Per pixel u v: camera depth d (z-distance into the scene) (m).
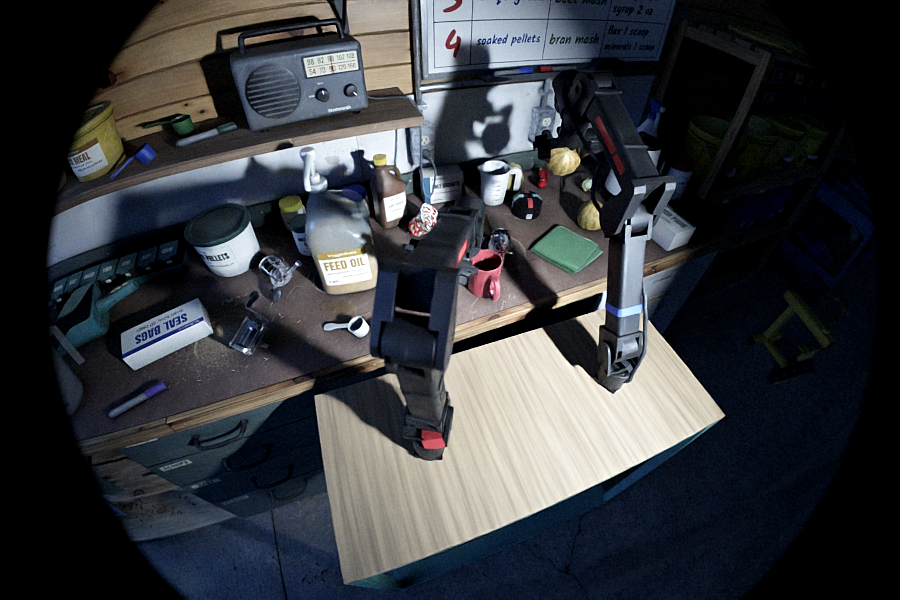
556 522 1.240
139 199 0.903
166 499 1.230
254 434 0.870
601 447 0.692
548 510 1.253
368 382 0.773
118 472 0.945
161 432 0.683
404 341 0.384
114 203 0.874
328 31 0.840
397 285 0.406
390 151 1.133
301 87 0.755
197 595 1.079
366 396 0.751
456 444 0.690
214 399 0.719
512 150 1.316
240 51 0.687
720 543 1.272
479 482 0.644
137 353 0.730
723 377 1.804
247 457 0.927
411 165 1.196
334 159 1.077
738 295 2.214
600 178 1.368
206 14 0.700
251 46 0.791
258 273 0.972
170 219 0.981
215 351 0.798
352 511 0.602
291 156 1.017
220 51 0.768
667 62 1.289
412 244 0.740
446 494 0.628
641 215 0.611
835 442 1.521
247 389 0.739
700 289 2.086
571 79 0.694
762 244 2.594
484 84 1.104
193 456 0.827
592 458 0.677
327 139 0.807
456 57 1.000
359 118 0.844
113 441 0.640
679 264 1.112
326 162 1.073
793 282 2.319
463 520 0.600
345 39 0.755
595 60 1.138
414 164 1.145
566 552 1.278
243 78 0.687
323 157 1.059
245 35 0.671
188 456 0.819
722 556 1.237
